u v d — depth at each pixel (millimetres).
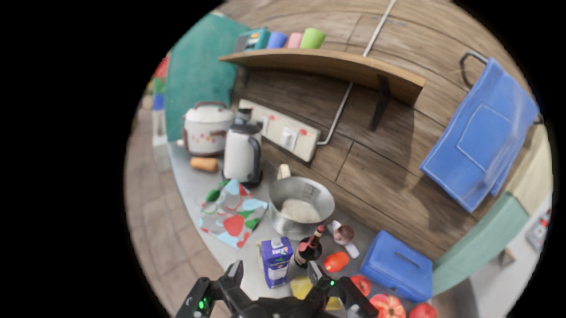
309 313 59
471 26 128
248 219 336
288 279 270
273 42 301
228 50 429
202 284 55
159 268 334
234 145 356
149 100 1359
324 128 491
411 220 466
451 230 405
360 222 563
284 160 627
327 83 423
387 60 317
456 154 273
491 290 646
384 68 196
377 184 480
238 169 397
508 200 248
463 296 954
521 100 116
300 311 60
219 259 223
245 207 384
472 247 345
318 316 64
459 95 265
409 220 470
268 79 514
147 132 1014
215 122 408
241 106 610
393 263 330
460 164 274
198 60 323
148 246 354
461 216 374
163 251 437
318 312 68
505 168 216
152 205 568
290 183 454
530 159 176
